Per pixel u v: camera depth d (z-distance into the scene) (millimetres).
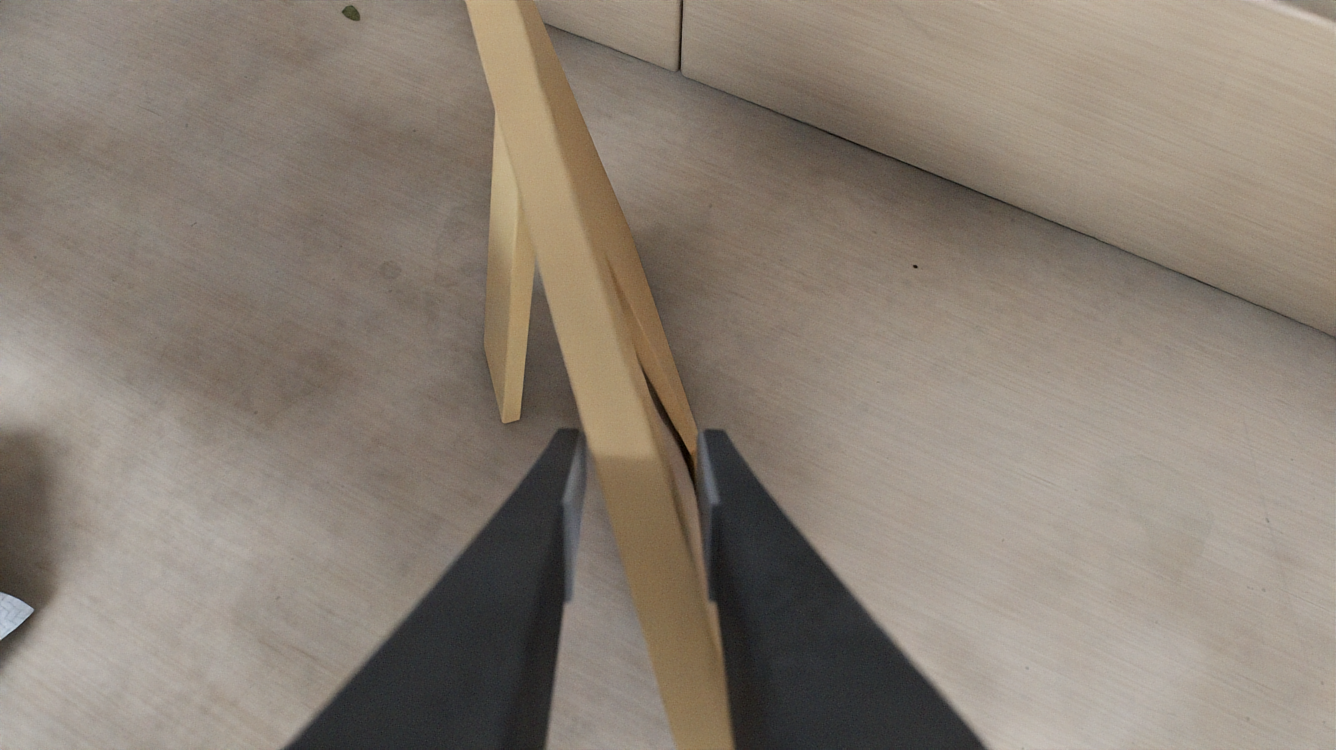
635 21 378
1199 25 271
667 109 387
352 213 361
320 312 342
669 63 389
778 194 370
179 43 398
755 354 339
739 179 372
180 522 307
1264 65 272
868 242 361
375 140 377
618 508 144
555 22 400
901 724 76
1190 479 322
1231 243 332
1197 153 308
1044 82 313
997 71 318
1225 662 295
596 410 151
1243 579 307
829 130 379
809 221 364
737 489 131
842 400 332
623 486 145
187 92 386
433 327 341
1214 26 269
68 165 369
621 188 369
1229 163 305
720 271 354
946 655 295
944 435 327
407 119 382
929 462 323
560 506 126
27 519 305
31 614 292
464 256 354
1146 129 310
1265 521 316
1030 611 301
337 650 291
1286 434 330
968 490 319
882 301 350
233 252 352
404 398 328
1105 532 313
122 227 356
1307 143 286
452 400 328
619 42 392
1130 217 344
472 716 76
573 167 182
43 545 302
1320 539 314
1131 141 316
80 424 321
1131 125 311
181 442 319
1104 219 351
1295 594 305
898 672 84
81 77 389
